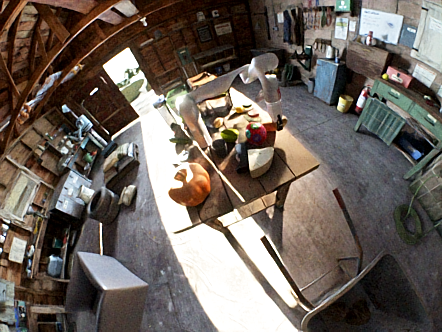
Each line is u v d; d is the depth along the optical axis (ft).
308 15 4.016
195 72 11.173
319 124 5.675
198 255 3.890
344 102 5.283
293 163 1.996
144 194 5.950
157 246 4.334
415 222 2.131
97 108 9.538
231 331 2.377
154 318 2.791
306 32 5.163
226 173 2.205
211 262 3.688
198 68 10.454
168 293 3.293
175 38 8.128
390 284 1.038
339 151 4.606
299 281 2.801
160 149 7.657
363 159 4.088
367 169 3.830
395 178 3.201
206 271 3.554
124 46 6.681
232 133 2.401
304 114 6.310
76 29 1.577
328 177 4.193
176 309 2.953
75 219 6.034
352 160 4.227
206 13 7.083
